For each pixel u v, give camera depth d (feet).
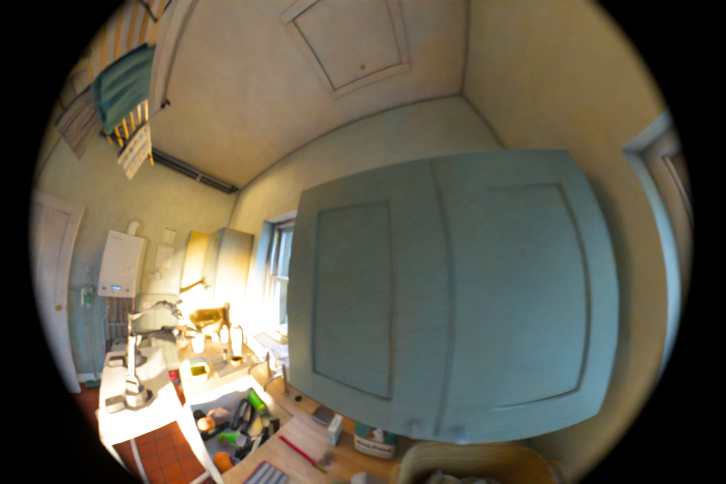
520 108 0.875
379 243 0.951
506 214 0.627
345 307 0.920
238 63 1.251
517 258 0.544
